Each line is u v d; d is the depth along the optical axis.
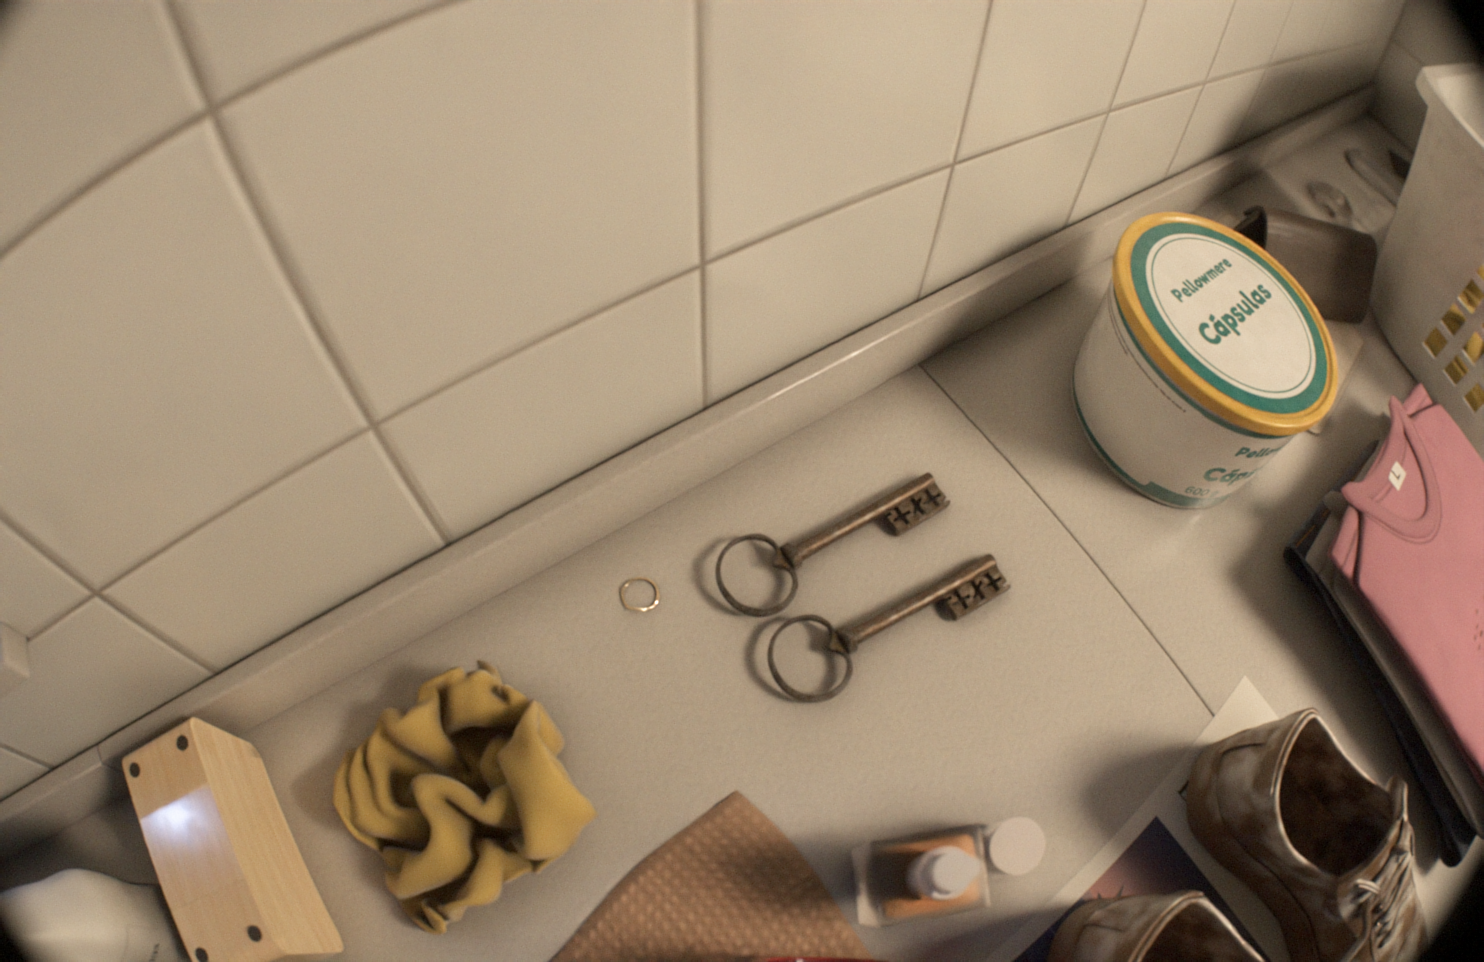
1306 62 0.547
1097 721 0.366
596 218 0.272
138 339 0.186
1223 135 0.552
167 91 0.141
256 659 0.329
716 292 0.345
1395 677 0.318
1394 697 0.333
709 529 0.428
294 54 0.159
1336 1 0.481
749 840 0.339
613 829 0.342
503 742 0.346
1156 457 0.407
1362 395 0.489
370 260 0.226
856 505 0.436
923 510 0.427
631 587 0.409
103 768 0.291
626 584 0.408
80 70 0.118
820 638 0.395
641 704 0.376
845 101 0.293
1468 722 0.273
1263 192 0.627
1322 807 0.300
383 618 0.355
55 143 0.126
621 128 0.246
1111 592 0.406
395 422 0.288
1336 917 0.239
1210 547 0.419
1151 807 0.338
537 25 0.197
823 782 0.355
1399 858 0.219
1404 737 0.318
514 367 0.306
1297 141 0.659
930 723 0.370
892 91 0.302
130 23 0.120
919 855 0.287
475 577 0.377
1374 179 0.668
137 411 0.203
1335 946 0.241
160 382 0.202
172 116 0.147
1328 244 0.483
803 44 0.257
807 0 0.241
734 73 0.252
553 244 0.269
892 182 0.353
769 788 0.354
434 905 0.303
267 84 0.160
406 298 0.247
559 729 0.368
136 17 0.120
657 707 0.375
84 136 0.131
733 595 0.407
